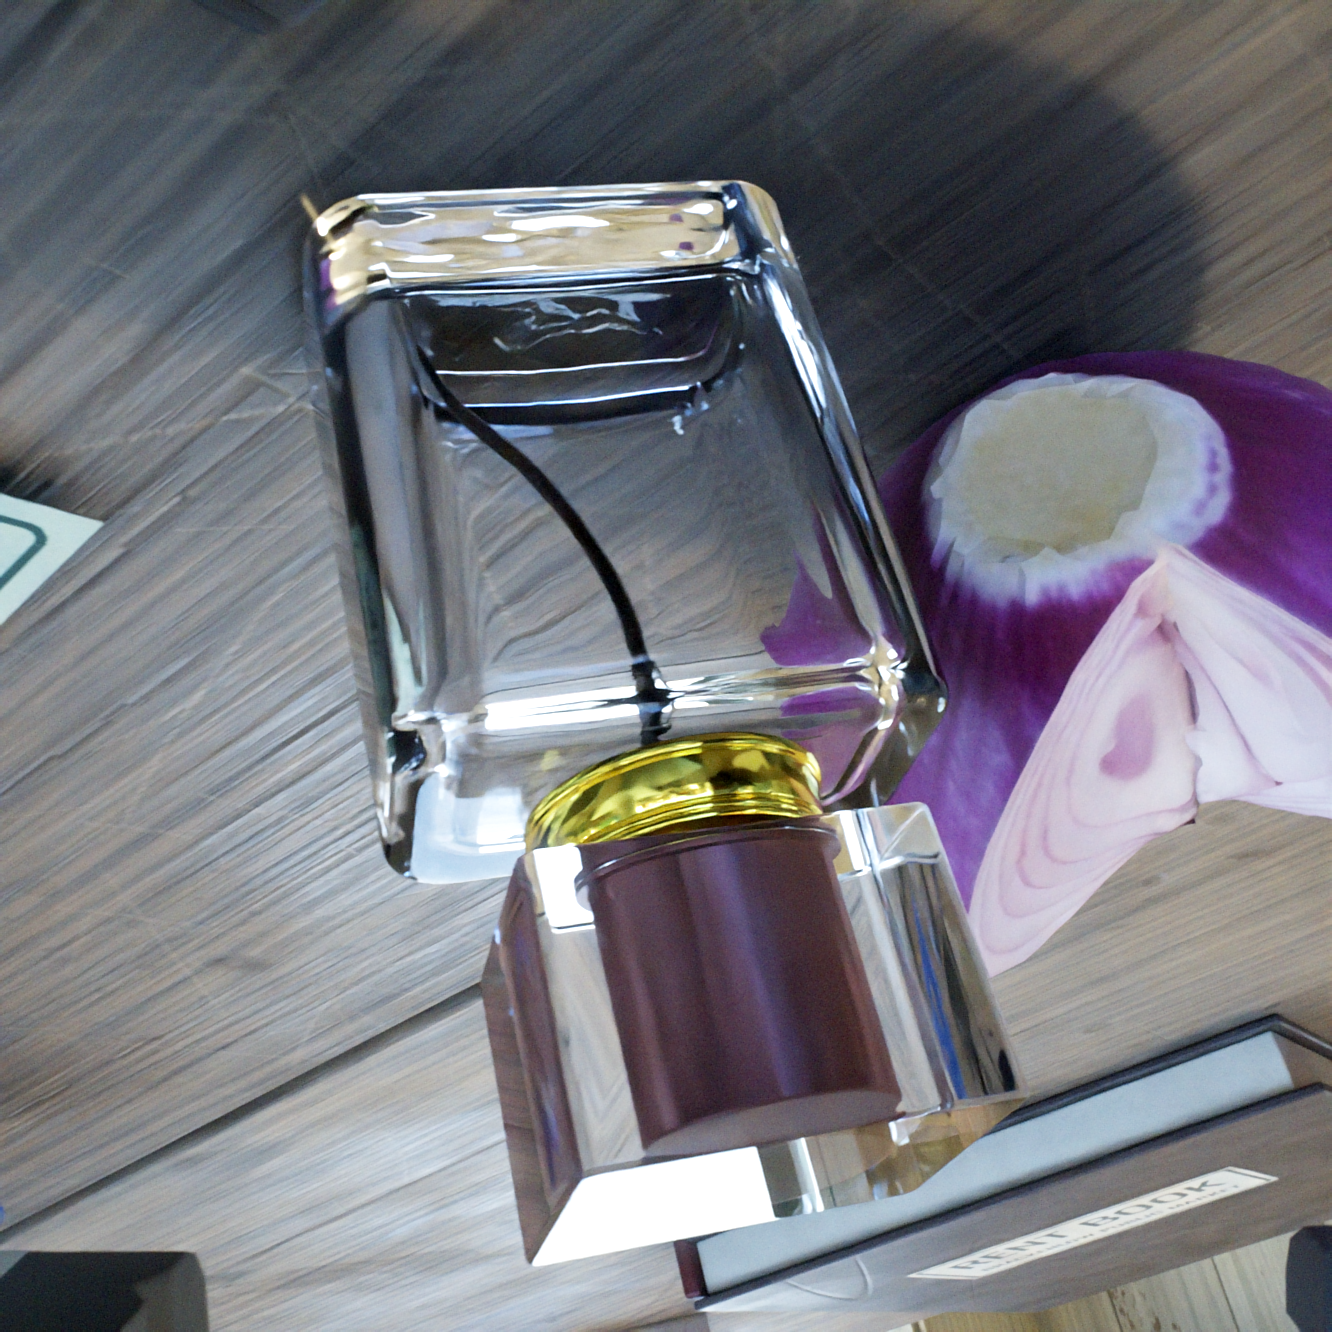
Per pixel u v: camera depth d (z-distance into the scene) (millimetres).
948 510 146
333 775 234
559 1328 677
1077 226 169
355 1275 510
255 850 248
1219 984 441
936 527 146
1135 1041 474
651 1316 703
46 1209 386
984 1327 2063
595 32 136
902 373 184
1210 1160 526
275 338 158
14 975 267
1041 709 145
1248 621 146
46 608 186
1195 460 139
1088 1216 567
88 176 137
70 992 278
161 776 223
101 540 178
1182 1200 583
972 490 146
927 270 170
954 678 150
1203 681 165
